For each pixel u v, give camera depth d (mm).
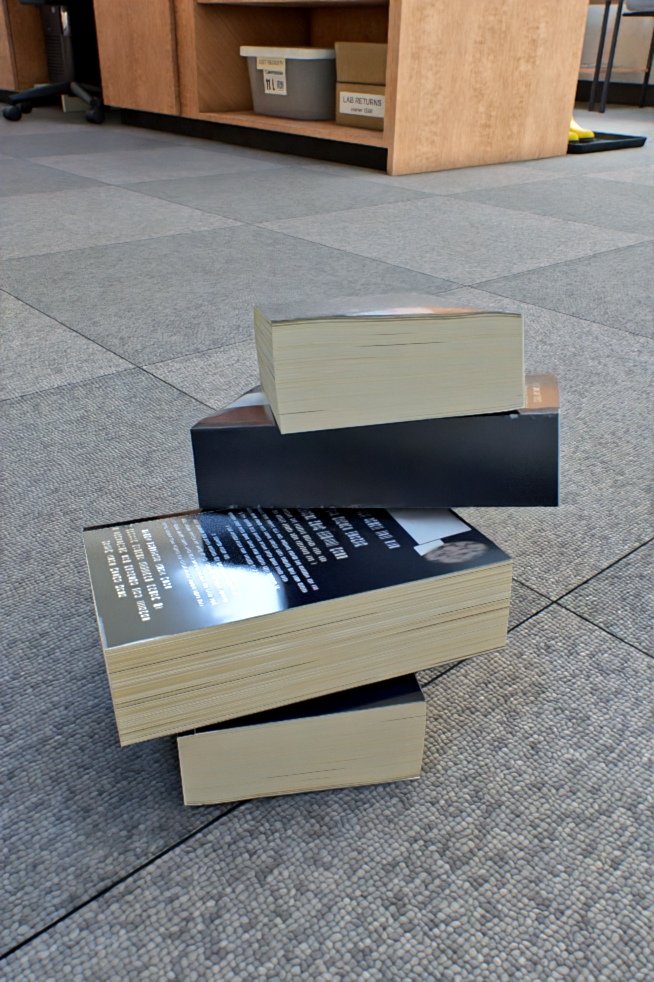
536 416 353
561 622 476
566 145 2335
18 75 3312
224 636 316
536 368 839
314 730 347
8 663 437
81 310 983
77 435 682
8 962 298
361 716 348
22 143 2367
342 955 302
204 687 322
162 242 1303
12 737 392
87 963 298
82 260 1194
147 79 2575
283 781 358
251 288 1080
